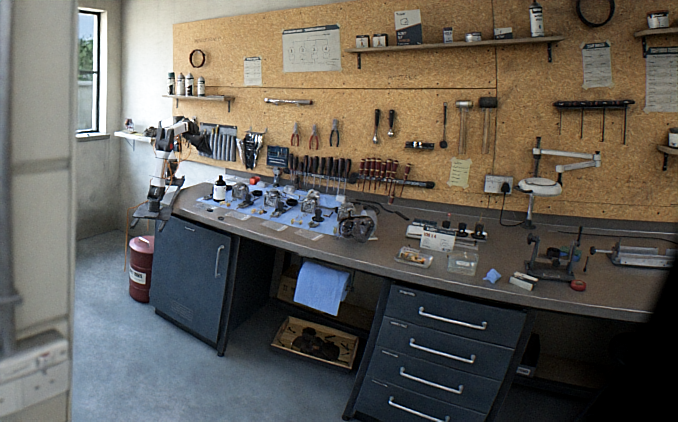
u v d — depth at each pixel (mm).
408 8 1627
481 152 1224
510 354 550
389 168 1630
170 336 1898
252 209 1886
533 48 1034
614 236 535
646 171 481
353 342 1492
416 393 781
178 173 3106
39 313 406
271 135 2364
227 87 2717
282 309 2011
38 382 352
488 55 1237
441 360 754
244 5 2658
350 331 1455
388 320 984
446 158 1384
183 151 3039
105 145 3695
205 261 1834
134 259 2380
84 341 1887
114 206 3726
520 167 1037
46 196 424
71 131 445
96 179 3612
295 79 2245
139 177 3518
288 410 1151
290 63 2282
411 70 1603
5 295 359
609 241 533
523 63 1076
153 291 2133
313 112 2116
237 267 1694
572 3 858
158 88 3392
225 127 2698
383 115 1725
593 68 764
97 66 3837
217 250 1780
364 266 1107
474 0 1304
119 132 3571
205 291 1799
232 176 2587
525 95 1058
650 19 493
